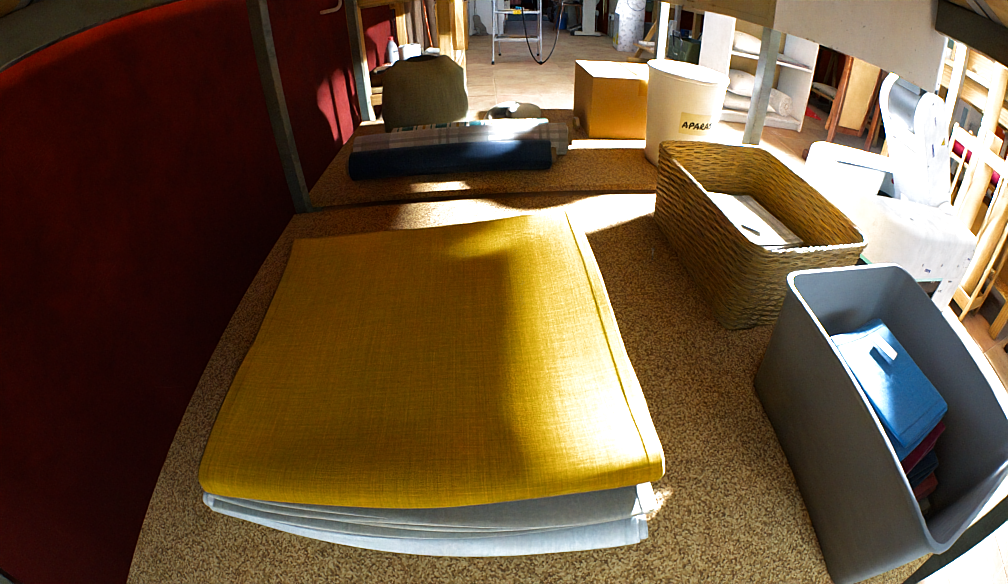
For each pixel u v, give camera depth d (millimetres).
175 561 336
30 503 205
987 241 648
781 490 417
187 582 319
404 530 385
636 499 377
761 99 880
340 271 626
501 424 417
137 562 312
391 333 524
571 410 428
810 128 2340
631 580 367
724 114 2206
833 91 2668
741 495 426
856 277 473
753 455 467
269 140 1084
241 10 833
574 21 6065
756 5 382
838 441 339
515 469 371
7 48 130
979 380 267
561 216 691
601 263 817
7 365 224
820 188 892
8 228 239
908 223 598
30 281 287
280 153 927
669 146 863
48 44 199
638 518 393
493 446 393
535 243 653
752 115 925
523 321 532
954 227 594
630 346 644
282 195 1185
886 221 643
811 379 404
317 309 565
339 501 354
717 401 546
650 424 395
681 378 586
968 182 759
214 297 814
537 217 694
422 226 945
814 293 483
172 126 637
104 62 403
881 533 233
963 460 266
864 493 277
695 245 735
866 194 705
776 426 484
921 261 616
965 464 259
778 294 590
